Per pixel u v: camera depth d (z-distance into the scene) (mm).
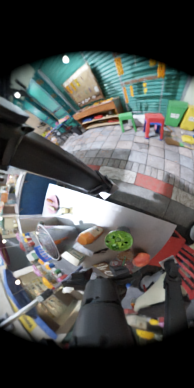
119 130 1002
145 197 855
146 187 850
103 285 51
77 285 63
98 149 1213
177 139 440
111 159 1090
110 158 1102
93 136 1312
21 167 56
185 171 512
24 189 780
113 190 319
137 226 274
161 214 732
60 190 490
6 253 1581
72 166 102
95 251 345
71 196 438
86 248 375
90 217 374
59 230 286
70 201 439
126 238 197
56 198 506
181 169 548
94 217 364
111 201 1062
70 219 433
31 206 984
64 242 252
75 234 348
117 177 1037
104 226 339
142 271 658
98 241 346
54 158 73
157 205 770
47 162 74
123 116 519
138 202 896
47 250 271
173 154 575
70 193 443
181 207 577
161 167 726
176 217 608
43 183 1040
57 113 738
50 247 299
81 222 396
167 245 357
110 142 1102
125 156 982
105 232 334
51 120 1018
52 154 66
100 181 182
